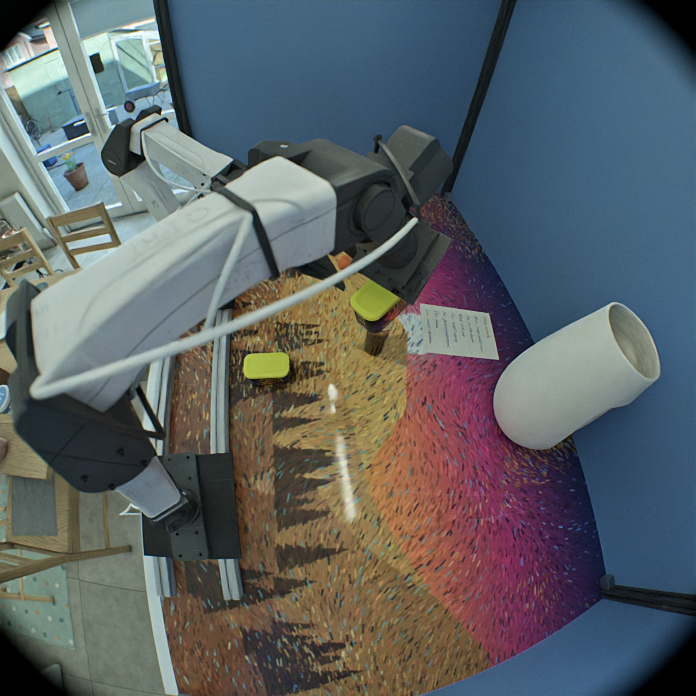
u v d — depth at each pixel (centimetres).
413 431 57.5
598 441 50.3
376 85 67.2
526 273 72.2
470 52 57.1
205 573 39.2
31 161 135.2
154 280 10.0
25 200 148.9
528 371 46.1
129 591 87.8
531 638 34.3
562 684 20.1
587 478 52.4
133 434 13.6
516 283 77.1
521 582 41.4
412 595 40.7
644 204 33.7
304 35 51.1
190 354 61.4
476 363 67.2
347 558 43.9
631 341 36.6
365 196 17.0
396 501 50.1
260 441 53.6
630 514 38.4
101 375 8.5
